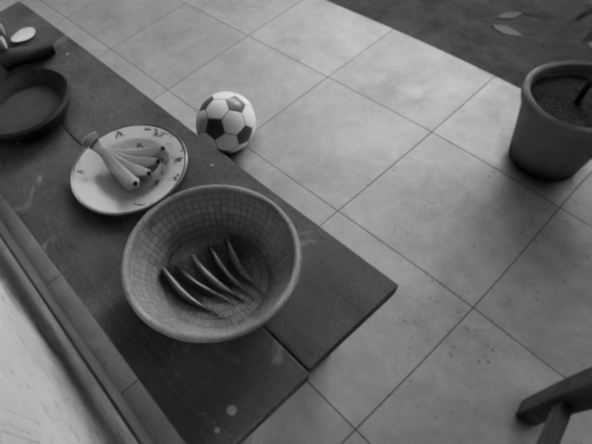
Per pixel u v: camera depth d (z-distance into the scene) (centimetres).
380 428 92.5
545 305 99.3
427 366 97.4
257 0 185.8
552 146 105.1
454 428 89.7
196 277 67.9
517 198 115.5
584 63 107.2
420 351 99.4
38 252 133.5
